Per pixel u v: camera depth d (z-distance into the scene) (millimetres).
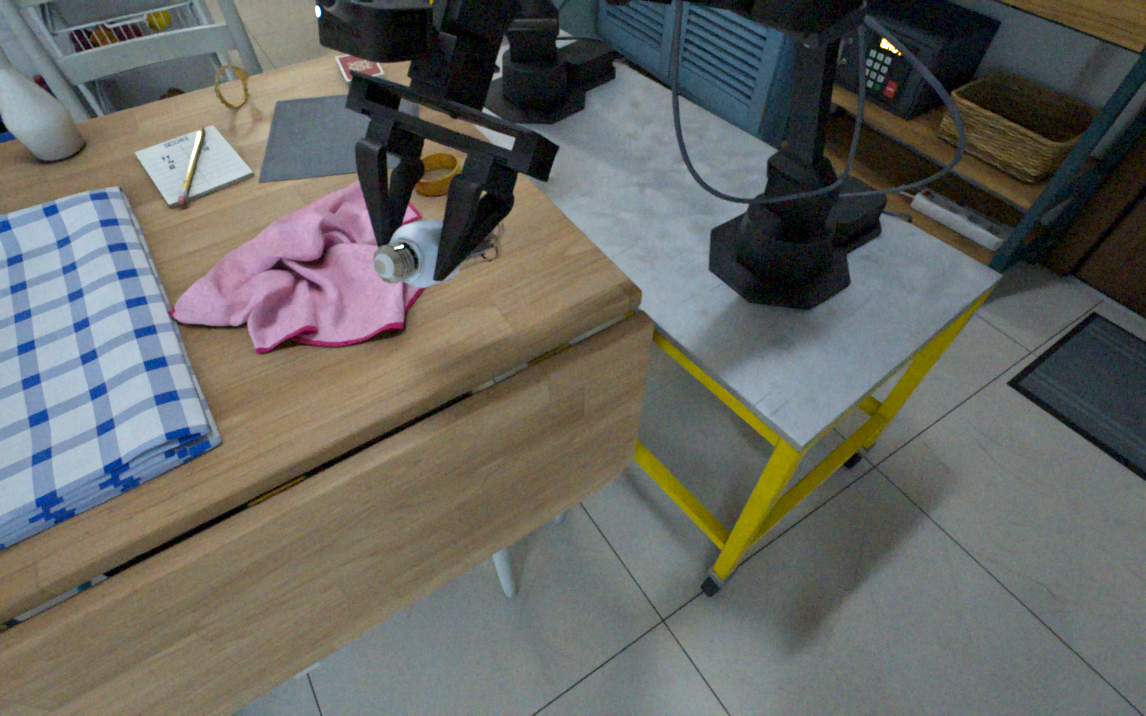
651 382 1482
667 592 1166
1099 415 1400
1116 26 1138
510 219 708
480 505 699
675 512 1269
